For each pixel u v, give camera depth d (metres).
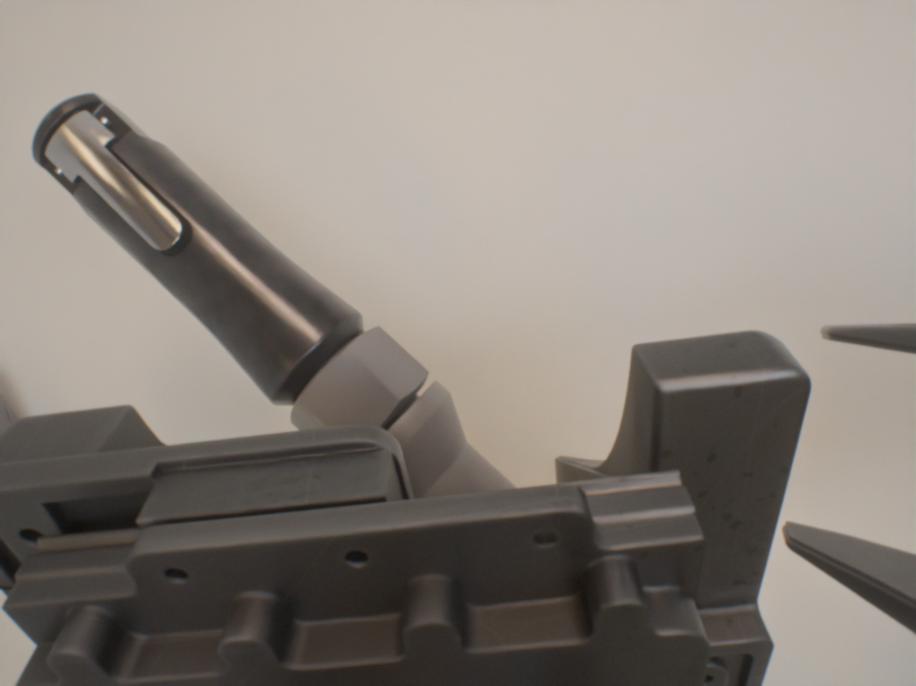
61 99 0.279
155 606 0.068
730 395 0.077
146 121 0.278
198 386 0.286
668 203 0.276
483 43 0.273
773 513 0.090
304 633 0.070
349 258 0.281
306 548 0.063
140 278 0.283
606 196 0.276
